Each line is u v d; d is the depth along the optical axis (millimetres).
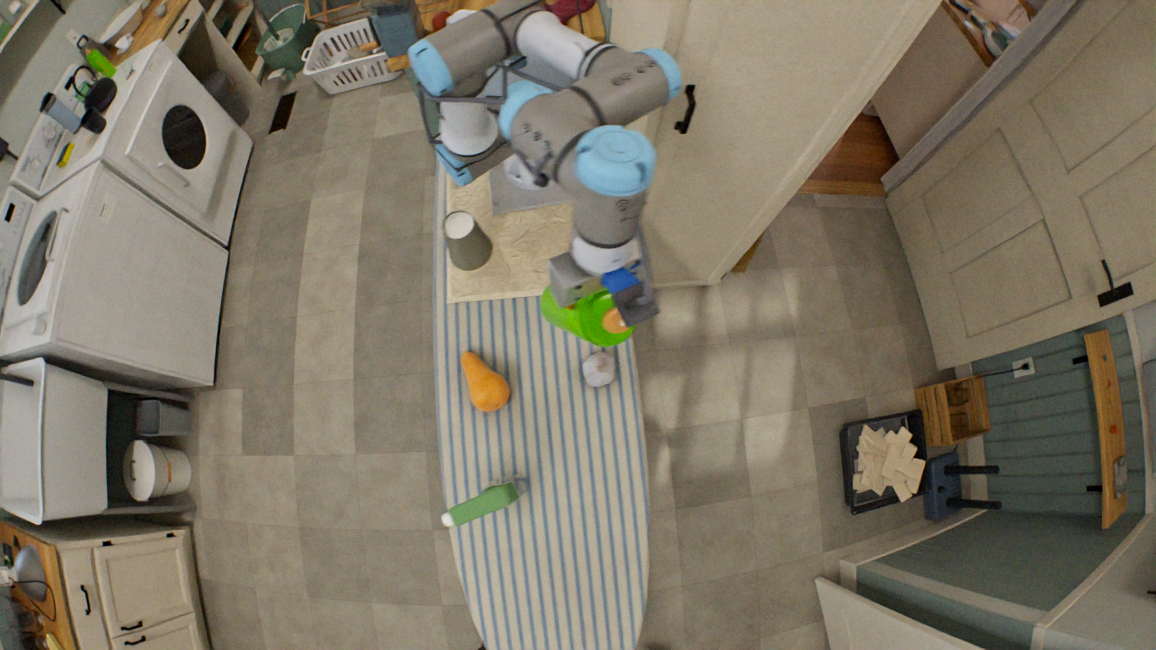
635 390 762
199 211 1531
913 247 1688
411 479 1542
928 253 1592
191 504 1485
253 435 1571
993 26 1108
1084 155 685
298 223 1808
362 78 2022
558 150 343
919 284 1688
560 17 960
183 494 1494
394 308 1701
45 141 849
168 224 1316
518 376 768
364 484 1534
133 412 1581
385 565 1459
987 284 1274
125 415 1523
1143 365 576
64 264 793
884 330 1675
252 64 2006
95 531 970
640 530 703
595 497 718
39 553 614
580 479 725
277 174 1885
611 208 338
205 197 1535
